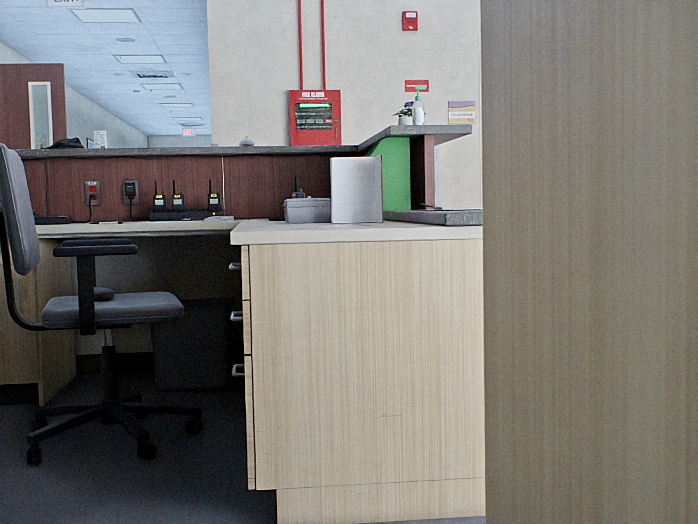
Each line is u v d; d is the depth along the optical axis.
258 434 2.054
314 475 2.076
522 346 0.687
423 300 2.077
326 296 2.050
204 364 3.640
